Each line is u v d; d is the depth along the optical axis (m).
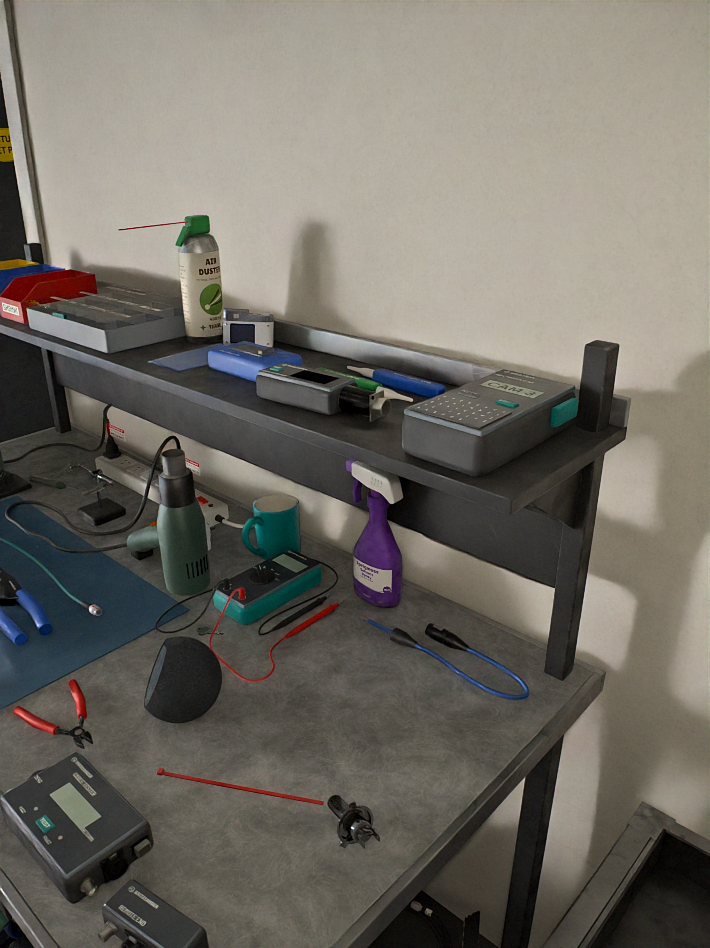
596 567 1.002
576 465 0.792
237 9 1.123
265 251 1.251
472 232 0.970
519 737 0.910
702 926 0.838
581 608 0.973
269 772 0.864
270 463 1.310
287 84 1.103
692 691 0.958
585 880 1.200
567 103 0.832
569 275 0.898
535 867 1.155
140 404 1.554
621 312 0.868
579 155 0.842
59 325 1.263
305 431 0.875
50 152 1.626
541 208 0.895
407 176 1.011
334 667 1.036
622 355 0.884
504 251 0.947
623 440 0.876
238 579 1.168
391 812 0.810
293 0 1.045
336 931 0.685
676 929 0.837
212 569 1.271
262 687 0.999
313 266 1.186
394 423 0.886
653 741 1.024
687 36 0.726
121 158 1.450
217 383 1.034
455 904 1.471
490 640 1.086
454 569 1.184
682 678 0.963
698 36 0.720
